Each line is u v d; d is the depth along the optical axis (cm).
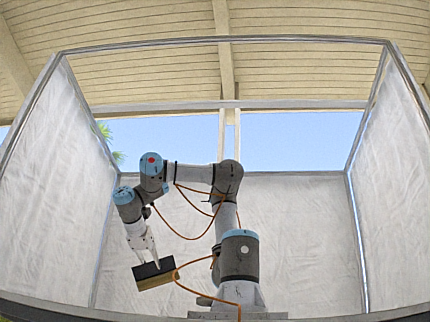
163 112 354.3
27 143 103.6
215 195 97.4
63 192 127.4
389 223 118.1
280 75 313.6
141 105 142.9
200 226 165.8
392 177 115.1
